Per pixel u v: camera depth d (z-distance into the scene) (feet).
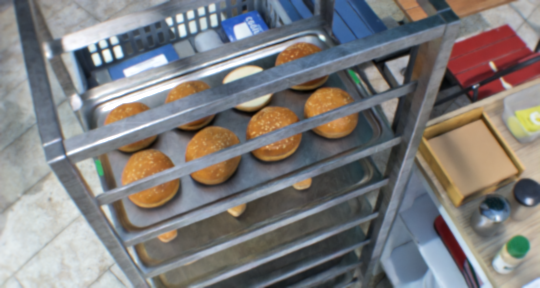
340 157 3.488
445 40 2.657
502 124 4.822
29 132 8.311
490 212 4.052
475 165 4.473
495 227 4.139
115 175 3.490
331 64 2.455
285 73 2.406
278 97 3.797
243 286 4.682
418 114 3.174
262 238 4.481
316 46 3.809
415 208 5.647
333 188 4.043
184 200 3.404
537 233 4.292
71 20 9.512
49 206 7.674
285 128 2.887
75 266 7.228
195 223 3.900
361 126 3.680
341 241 4.911
